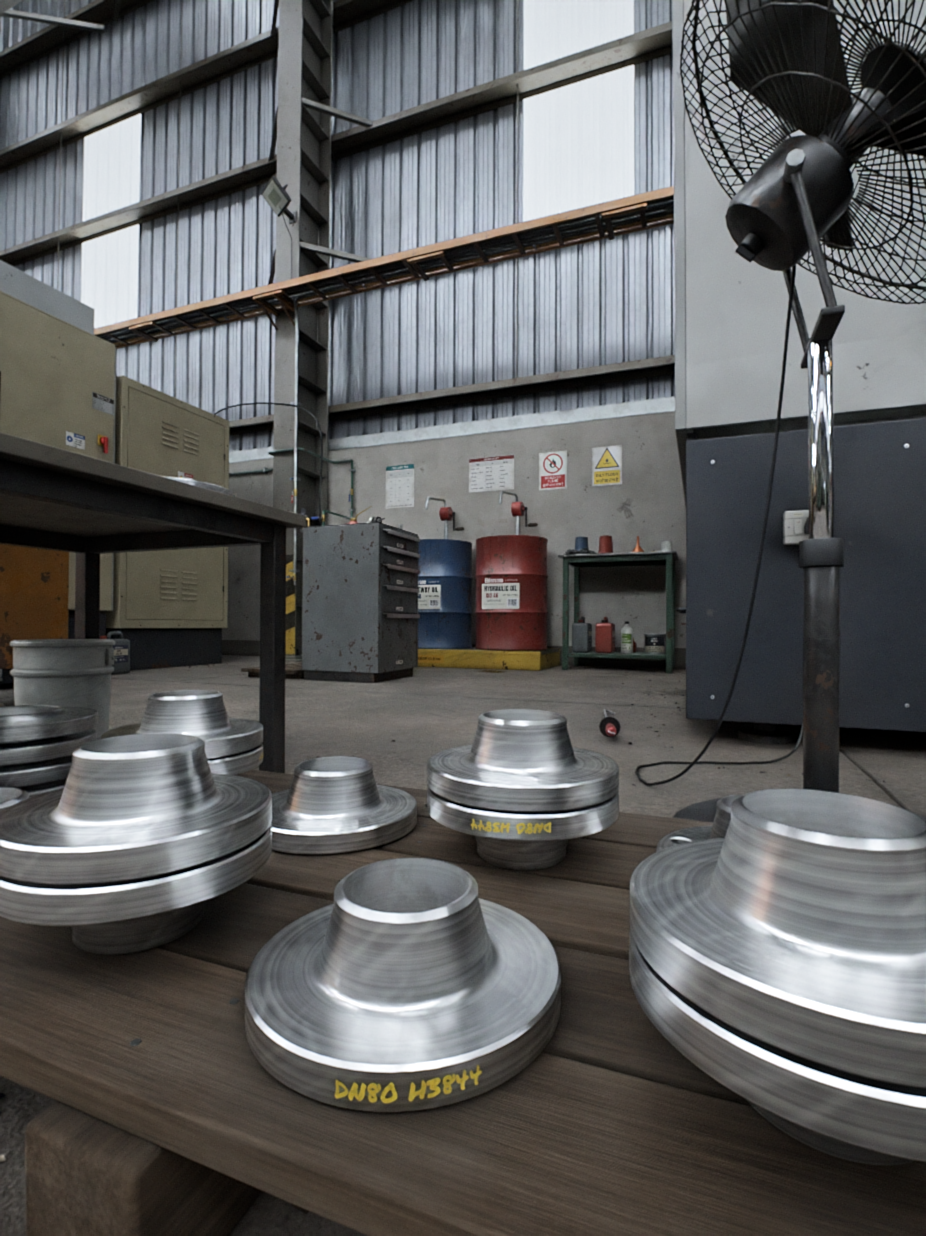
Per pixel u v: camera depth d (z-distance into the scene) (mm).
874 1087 210
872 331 1541
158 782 422
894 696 1529
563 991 379
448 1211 234
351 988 329
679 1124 276
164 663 4515
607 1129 274
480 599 4740
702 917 282
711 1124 276
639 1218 232
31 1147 297
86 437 3899
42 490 836
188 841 390
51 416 3685
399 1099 280
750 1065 231
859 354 1553
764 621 1640
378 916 334
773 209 873
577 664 4904
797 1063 222
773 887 270
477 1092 290
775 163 879
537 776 545
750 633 1652
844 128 871
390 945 329
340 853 605
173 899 384
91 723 972
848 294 1552
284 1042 297
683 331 1702
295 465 5350
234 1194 332
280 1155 261
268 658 1292
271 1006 324
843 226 1042
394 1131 272
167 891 381
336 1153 260
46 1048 323
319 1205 253
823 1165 255
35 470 827
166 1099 289
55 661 1252
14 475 801
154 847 377
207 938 440
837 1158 258
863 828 318
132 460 4219
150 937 421
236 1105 286
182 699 737
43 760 932
